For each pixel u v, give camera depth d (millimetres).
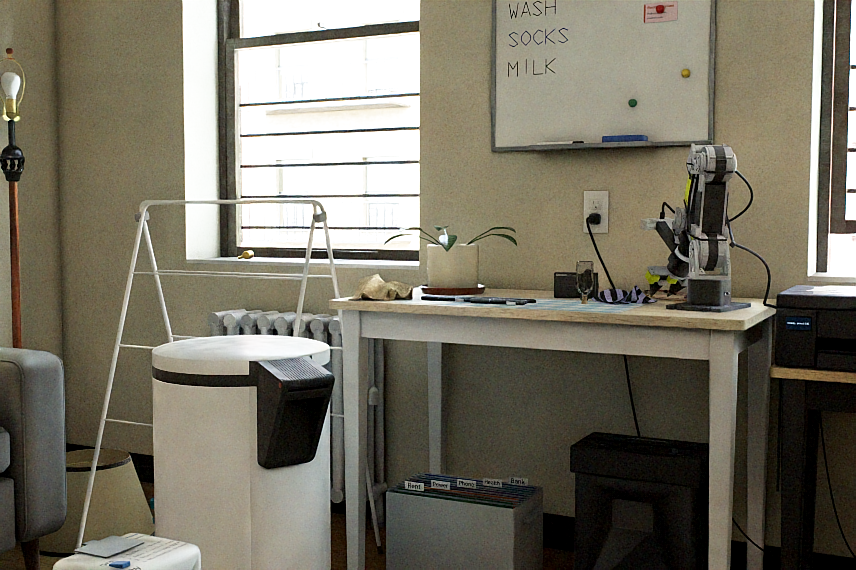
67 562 1264
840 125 2616
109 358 3612
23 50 3520
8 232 3488
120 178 3538
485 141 2882
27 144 3548
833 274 2560
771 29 2506
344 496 2966
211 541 1832
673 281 2451
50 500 2547
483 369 2927
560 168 2782
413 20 3175
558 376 2820
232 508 1826
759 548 2433
